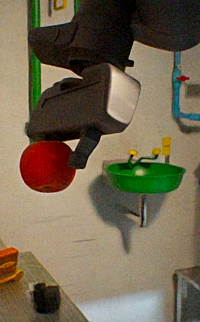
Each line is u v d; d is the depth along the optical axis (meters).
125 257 2.147
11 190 1.907
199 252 2.294
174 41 0.645
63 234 2.019
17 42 1.827
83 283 2.089
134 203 2.122
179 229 2.231
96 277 2.109
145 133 2.089
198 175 2.225
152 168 1.975
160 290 2.244
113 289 2.150
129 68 2.014
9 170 1.892
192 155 2.196
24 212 1.941
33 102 1.834
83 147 0.585
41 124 0.672
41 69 1.877
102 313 2.148
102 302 2.139
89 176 2.022
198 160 2.212
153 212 2.165
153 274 2.216
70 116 0.611
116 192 2.081
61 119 0.628
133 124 2.061
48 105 0.685
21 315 0.925
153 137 2.107
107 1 0.638
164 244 2.214
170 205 2.193
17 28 1.819
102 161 2.034
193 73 2.132
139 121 2.069
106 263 2.116
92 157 2.014
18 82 1.852
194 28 0.626
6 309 0.949
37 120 0.689
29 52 1.850
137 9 0.653
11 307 0.957
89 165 2.015
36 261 1.193
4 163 1.880
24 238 1.958
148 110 2.077
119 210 2.032
